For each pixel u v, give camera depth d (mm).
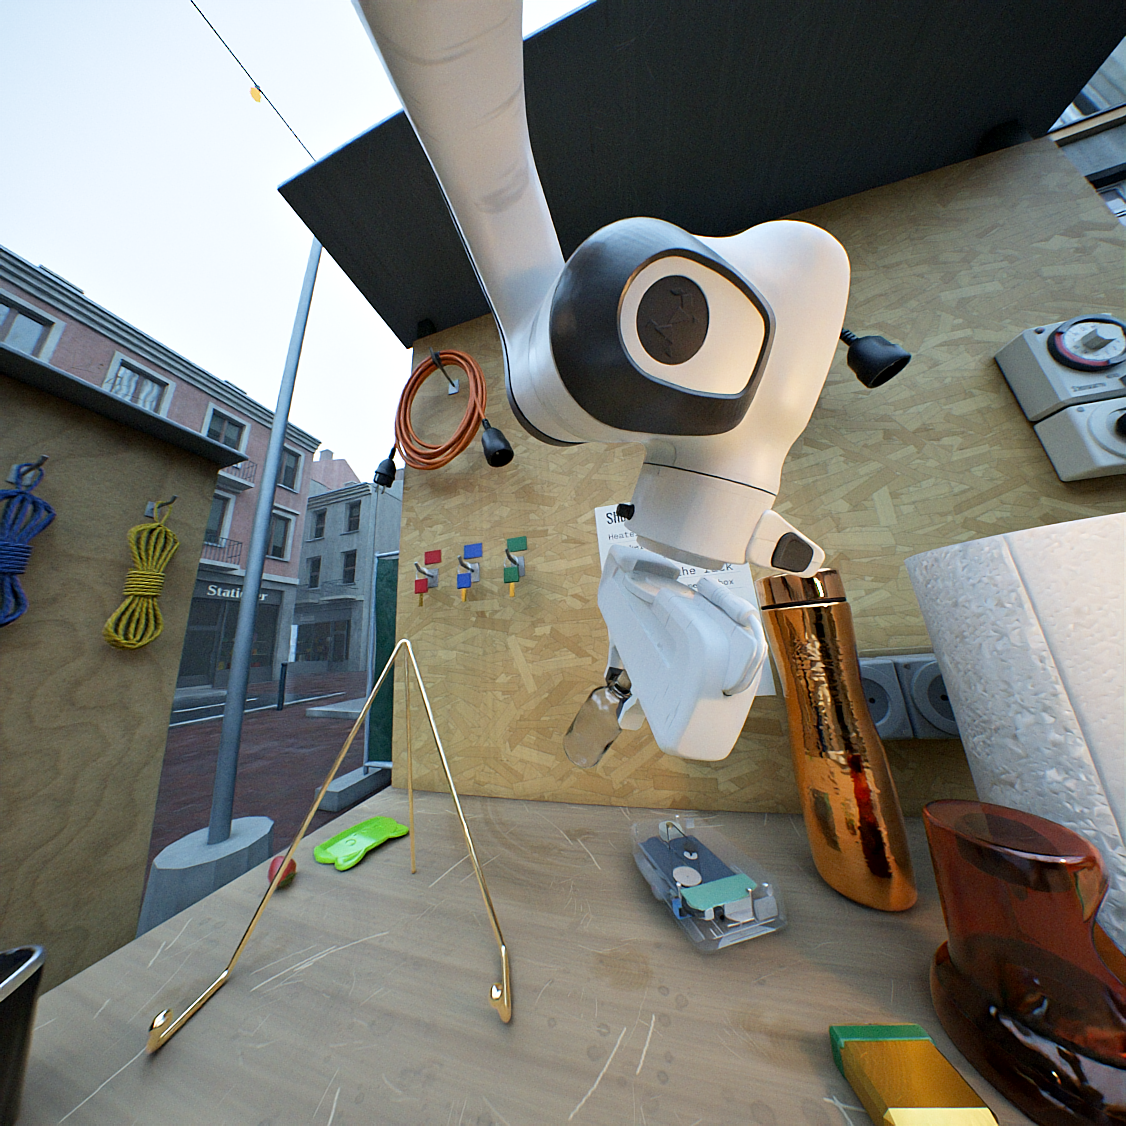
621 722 239
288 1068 160
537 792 453
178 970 215
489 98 157
